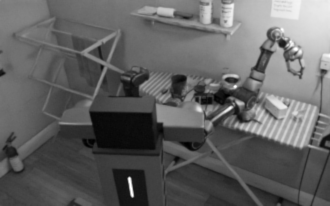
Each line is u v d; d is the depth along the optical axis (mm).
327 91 1755
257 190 2404
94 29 2452
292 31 1681
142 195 1285
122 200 1317
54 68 2828
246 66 1935
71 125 1235
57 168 2680
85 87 2916
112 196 1312
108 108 1080
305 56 1716
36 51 2615
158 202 1306
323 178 2077
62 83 2960
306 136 1595
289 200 2317
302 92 1835
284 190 2293
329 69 1680
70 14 2503
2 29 2310
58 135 3020
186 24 1819
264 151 2215
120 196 1303
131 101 1107
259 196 2360
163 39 2155
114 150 1160
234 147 2344
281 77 1853
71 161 2738
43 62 2707
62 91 2987
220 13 1839
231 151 2381
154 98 1115
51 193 2472
